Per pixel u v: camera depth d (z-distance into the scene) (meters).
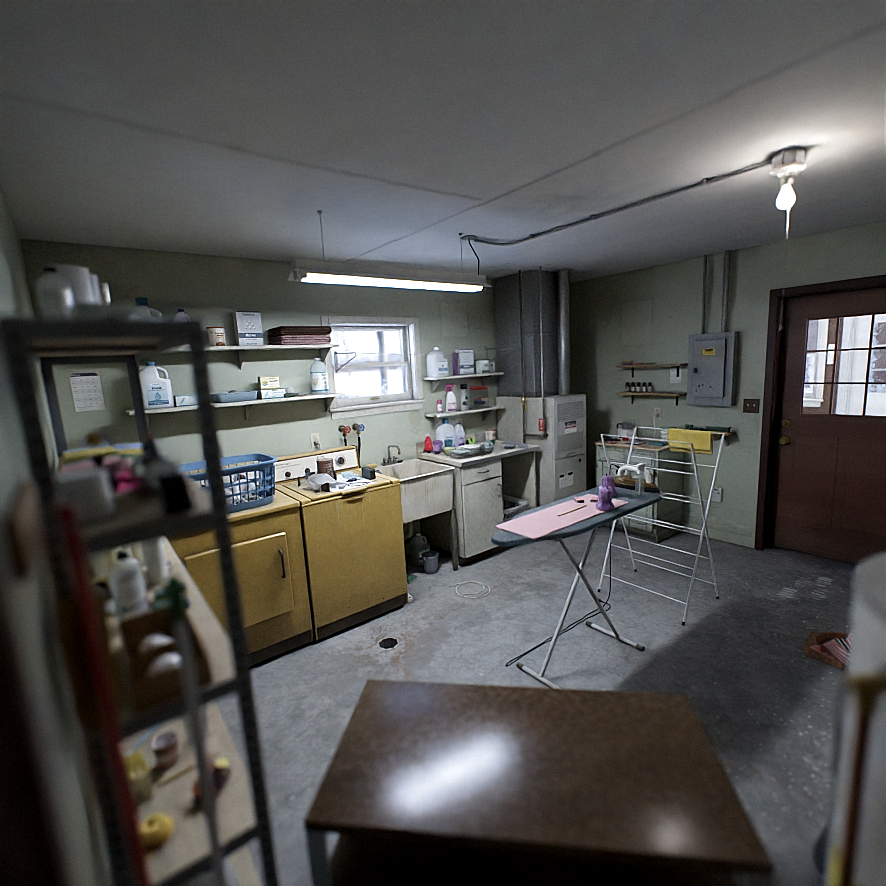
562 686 2.459
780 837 1.646
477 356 4.545
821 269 3.396
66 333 0.901
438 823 1.296
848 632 2.784
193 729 1.018
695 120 1.619
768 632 2.826
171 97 1.322
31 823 0.497
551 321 4.384
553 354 4.445
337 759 1.527
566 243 3.279
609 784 1.386
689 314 4.150
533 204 2.410
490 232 2.892
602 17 1.100
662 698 1.717
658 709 1.666
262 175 1.877
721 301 3.936
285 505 2.733
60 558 0.928
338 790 1.414
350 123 1.515
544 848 1.232
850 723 0.945
